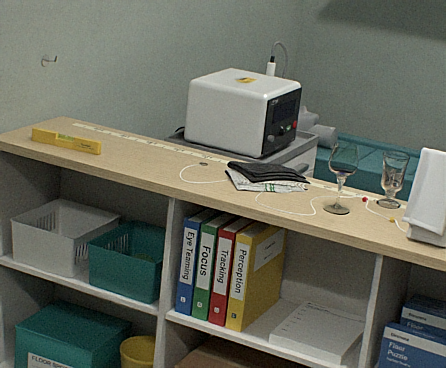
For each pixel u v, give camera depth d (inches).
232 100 140.65
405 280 113.28
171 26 154.08
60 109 132.42
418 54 192.31
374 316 104.08
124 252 127.64
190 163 118.35
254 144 140.76
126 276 117.90
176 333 120.21
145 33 147.53
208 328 113.83
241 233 111.40
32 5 121.73
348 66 199.29
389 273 105.51
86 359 125.23
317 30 200.41
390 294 108.24
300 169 148.17
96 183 131.97
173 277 115.70
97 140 123.23
